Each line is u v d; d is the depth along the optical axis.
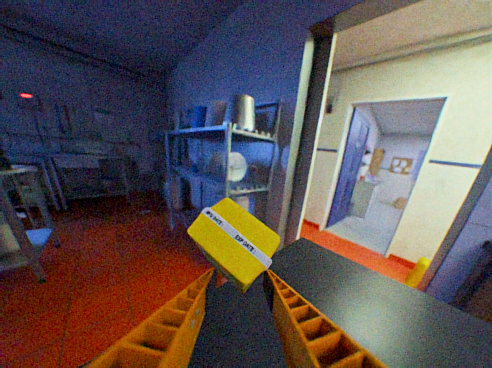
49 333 0.799
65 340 0.785
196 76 2.131
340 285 0.357
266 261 0.097
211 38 1.752
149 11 1.500
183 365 0.051
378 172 5.573
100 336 0.835
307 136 1.310
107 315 0.951
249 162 1.623
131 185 3.144
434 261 0.811
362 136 2.727
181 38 1.884
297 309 0.068
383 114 3.615
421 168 1.692
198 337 0.218
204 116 1.487
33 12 1.578
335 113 2.248
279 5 1.096
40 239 1.223
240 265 0.093
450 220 1.586
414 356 0.220
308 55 1.075
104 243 1.630
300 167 1.408
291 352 0.057
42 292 1.009
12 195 2.050
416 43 1.481
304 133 1.324
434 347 0.234
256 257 0.097
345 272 0.404
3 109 1.808
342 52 1.810
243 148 1.654
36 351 0.718
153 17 1.575
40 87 1.968
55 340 0.776
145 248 1.664
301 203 1.463
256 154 1.534
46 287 1.048
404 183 5.218
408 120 3.694
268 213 1.550
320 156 2.529
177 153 3.119
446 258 0.714
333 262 0.443
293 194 1.509
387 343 0.237
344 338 0.052
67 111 2.216
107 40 2.004
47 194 2.304
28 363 0.672
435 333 0.258
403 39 1.466
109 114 2.575
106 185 2.552
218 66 1.739
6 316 0.832
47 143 2.163
